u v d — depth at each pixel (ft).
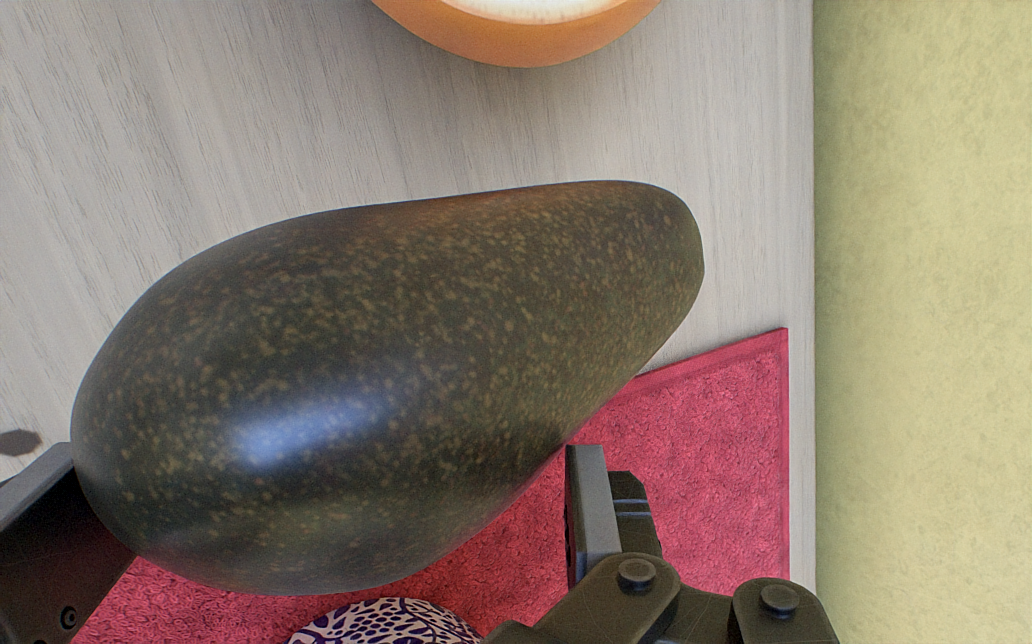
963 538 1.030
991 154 0.812
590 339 0.390
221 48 0.558
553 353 0.369
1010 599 1.002
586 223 0.387
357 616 0.714
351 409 0.307
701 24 0.788
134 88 0.536
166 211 0.570
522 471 0.395
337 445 0.307
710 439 0.973
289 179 0.611
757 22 0.828
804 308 1.020
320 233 0.333
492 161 0.704
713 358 0.930
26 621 0.325
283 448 0.301
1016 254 0.829
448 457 0.341
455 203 0.369
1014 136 0.786
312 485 0.310
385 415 0.314
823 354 1.122
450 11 0.467
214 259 0.320
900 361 1.010
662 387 0.896
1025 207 0.802
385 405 0.314
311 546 0.332
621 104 0.763
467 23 0.476
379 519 0.336
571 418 0.411
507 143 0.707
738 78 0.837
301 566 0.344
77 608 0.361
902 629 1.196
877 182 0.940
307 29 0.585
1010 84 0.770
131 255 0.566
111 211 0.550
